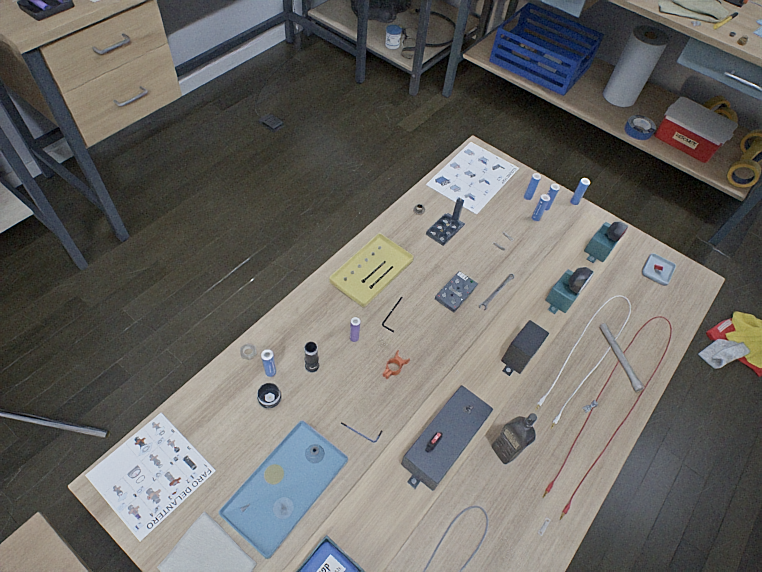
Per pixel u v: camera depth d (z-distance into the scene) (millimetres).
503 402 995
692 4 1875
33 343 1826
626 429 996
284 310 1086
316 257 2117
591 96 2473
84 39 1522
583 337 1101
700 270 1225
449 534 872
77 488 870
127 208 2187
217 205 2230
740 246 2314
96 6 1483
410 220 1246
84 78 1587
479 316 1112
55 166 2051
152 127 2466
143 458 904
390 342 1062
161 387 1771
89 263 2024
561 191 1336
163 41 1722
